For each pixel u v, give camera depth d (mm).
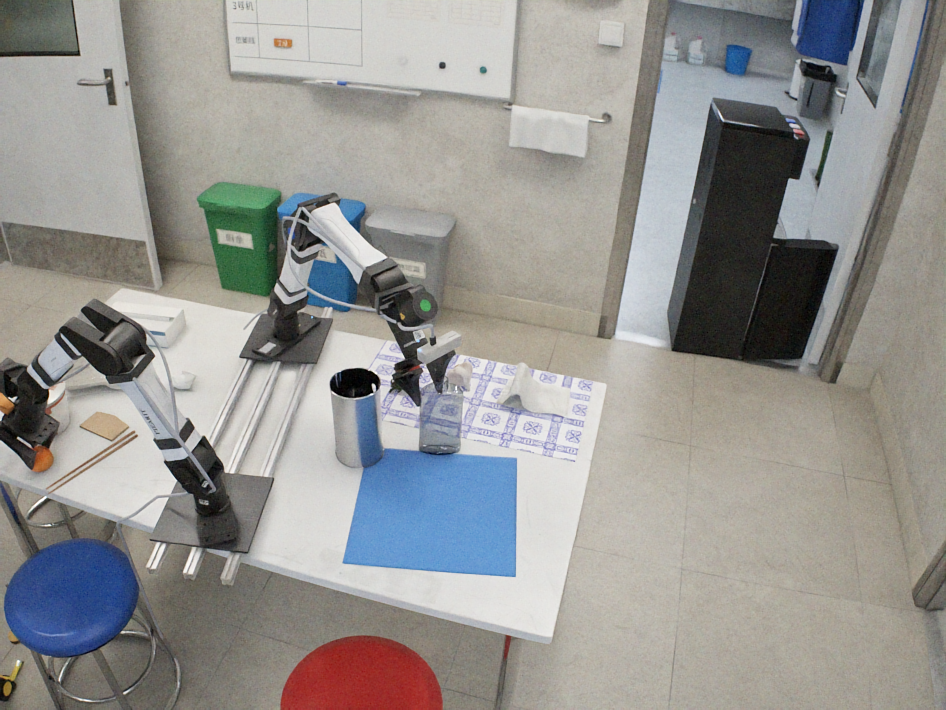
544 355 3200
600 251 3096
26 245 3516
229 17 2910
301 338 1910
